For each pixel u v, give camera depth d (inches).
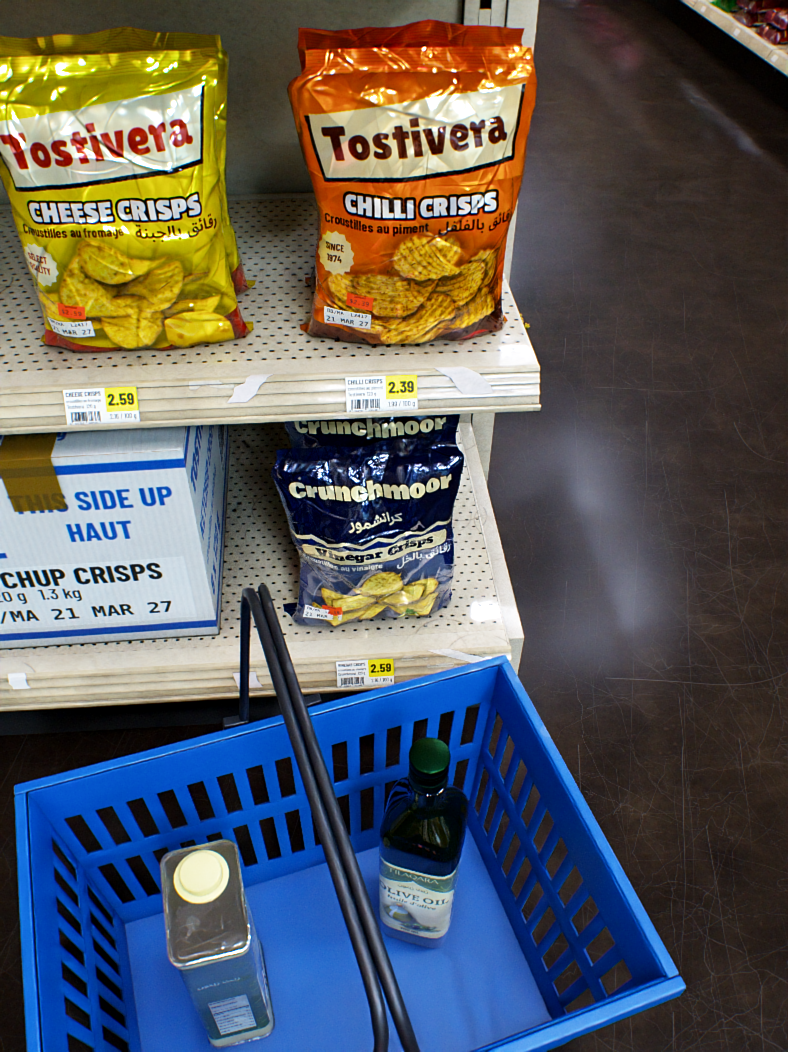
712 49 123.21
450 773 34.76
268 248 35.27
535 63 118.21
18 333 30.43
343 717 30.81
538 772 29.94
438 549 34.69
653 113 103.57
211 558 35.84
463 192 25.98
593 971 27.85
